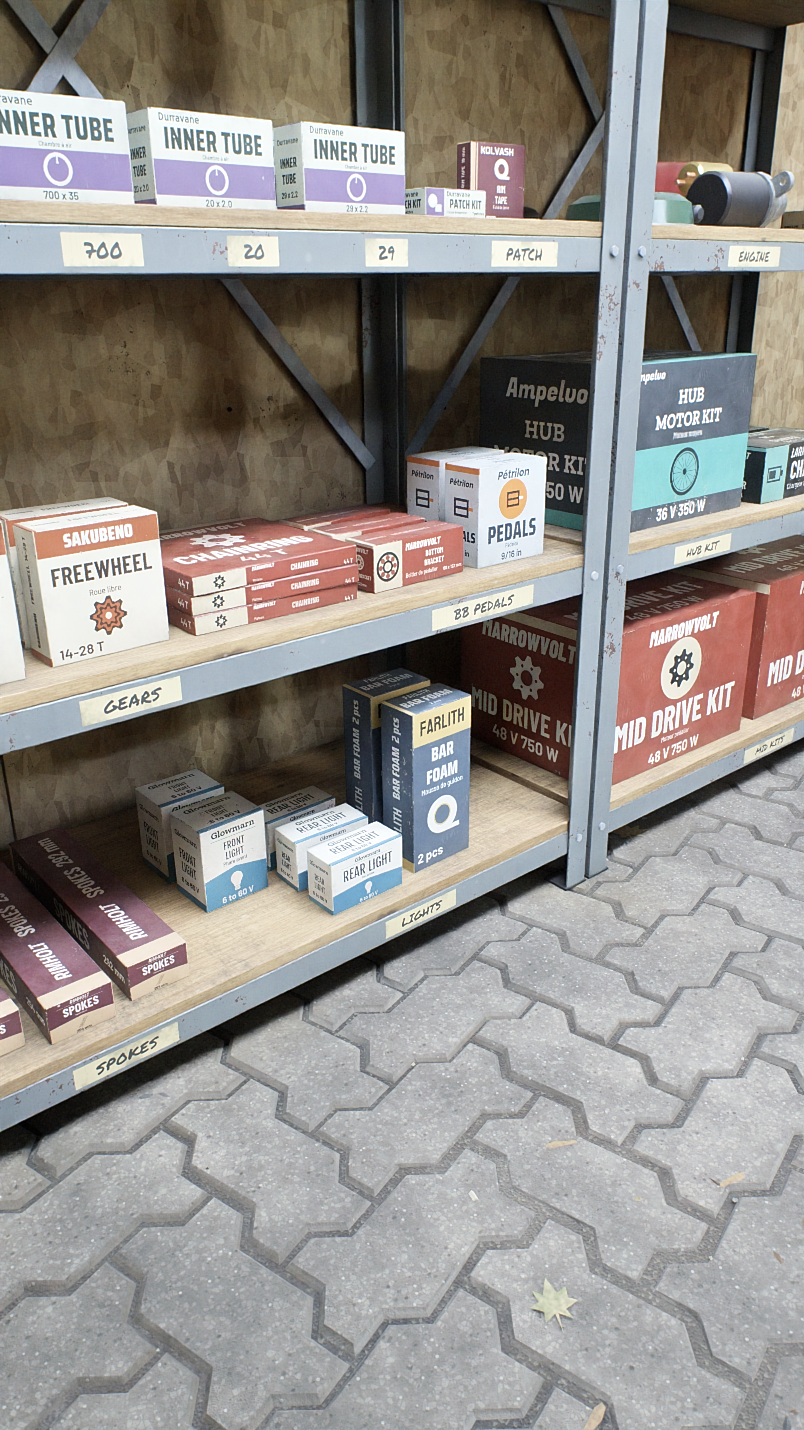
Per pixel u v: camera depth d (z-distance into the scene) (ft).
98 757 4.789
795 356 7.479
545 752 5.224
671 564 4.700
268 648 3.401
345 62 4.592
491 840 4.602
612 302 3.955
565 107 5.463
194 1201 3.256
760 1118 3.537
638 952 4.427
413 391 5.354
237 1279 2.990
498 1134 3.487
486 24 5.004
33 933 3.725
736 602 5.306
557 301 5.822
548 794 5.067
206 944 3.901
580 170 5.581
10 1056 3.344
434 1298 2.932
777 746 5.839
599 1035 3.940
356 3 4.514
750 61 6.283
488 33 5.026
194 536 3.805
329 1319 2.869
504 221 3.526
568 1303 2.895
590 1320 2.857
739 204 4.626
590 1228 3.144
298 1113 3.588
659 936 4.534
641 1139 3.458
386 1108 3.607
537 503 4.201
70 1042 3.402
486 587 3.977
